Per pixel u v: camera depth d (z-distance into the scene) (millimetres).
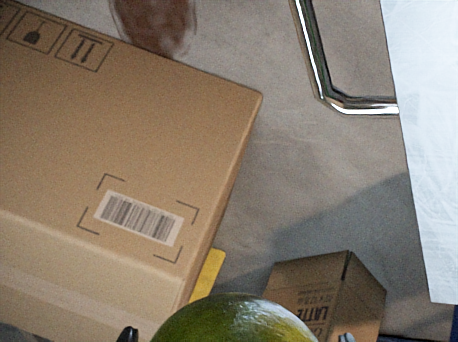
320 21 1576
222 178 1612
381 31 1548
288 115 1809
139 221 1516
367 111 470
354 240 2095
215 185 1599
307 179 1963
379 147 1797
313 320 2033
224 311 158
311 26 437
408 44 401
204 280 2292
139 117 1664
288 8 1576
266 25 1627
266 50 1679
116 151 1601
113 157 1591
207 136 1668
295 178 1974
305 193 2007
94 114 1646
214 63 1756
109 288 1565
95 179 1553
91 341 1792
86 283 1580
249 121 1715
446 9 378
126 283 1527
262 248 2259
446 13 380
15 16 1763
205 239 1614
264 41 1661
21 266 1611
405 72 415
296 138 1860
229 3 1613
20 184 1514
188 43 1734
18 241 1533
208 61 1757
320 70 458
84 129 1618
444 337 2320
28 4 1795
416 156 460
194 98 1723
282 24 1612
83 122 1628
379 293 2194
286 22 1604
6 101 1622
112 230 1494
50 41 1740
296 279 2182
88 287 1590
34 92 1649
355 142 1809
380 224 2009
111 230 1493
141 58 1762
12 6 1779
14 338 3124
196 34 1706
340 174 1910
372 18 1531
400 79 420
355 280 2116
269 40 1655
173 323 161
